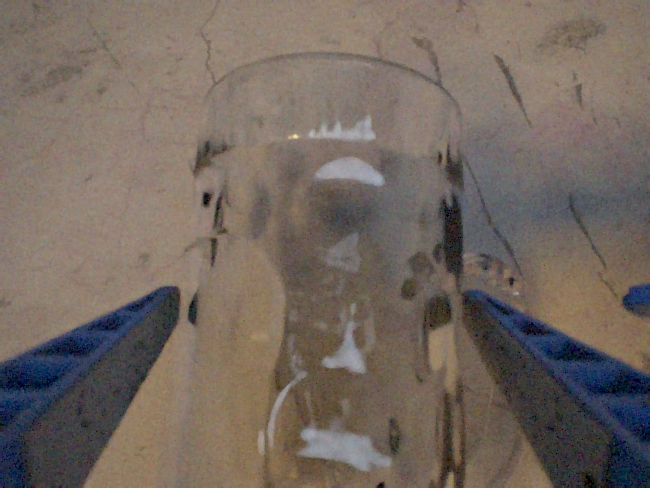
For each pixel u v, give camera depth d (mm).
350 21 250
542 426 96
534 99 249
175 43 239
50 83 228
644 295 127
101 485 193
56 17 236
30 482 74
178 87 234
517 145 243
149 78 233
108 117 227
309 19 248
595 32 262
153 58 236
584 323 225
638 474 68
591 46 260
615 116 251
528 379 103
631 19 266
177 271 214
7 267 208
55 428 80
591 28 262
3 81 227
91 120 226
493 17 259
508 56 254
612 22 265
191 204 221
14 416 83
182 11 243
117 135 226
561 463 88
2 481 69
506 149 242
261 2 248
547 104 250
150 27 239
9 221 213
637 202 242
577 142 246
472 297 145
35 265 209
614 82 256
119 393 106
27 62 230
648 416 84
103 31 237
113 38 236
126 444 197
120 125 227
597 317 226
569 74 255
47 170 219
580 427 82
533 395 100
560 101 251
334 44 246
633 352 224
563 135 246
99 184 220
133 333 113
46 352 103
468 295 147
